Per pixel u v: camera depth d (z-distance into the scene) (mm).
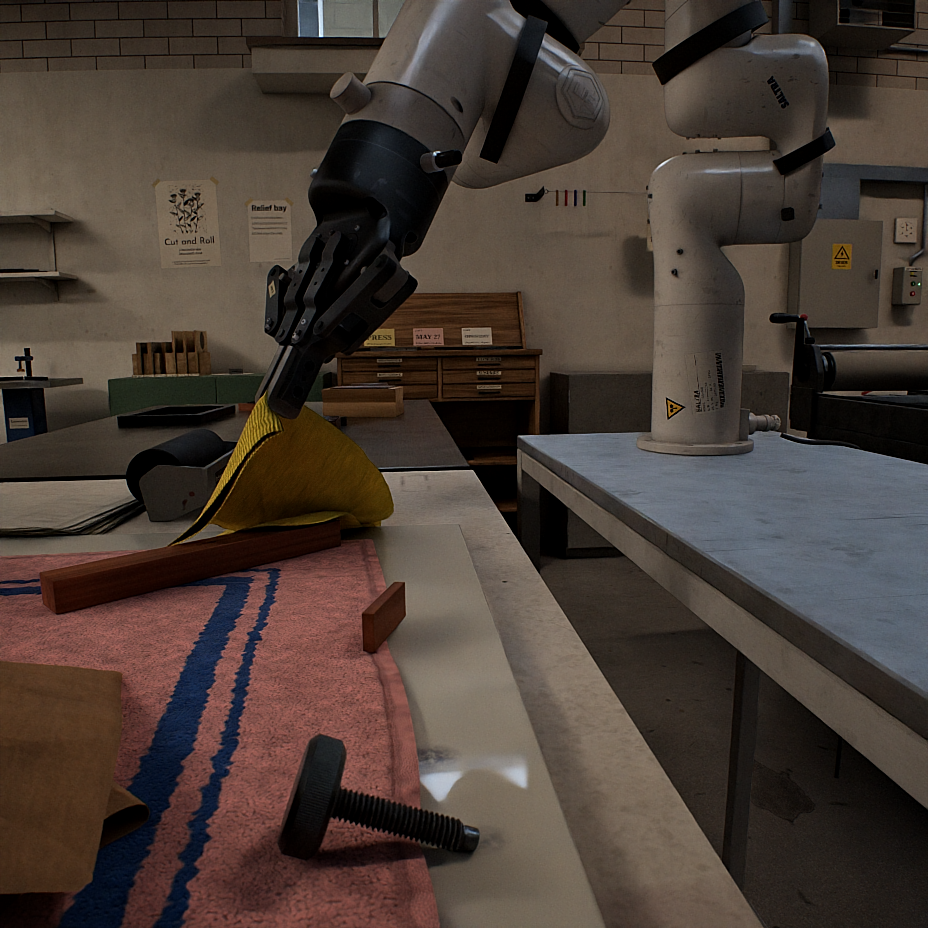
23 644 308
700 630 2684
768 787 1709
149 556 381
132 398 3258
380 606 305
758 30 3677
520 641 341
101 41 3417
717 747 1892
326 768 170
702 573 407
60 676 242
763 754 1851
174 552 388
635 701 2155
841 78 3752
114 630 325
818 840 1512
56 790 175
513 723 247
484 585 423
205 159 3548
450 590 384
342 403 1472
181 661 292
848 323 3834
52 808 169
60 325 3608
